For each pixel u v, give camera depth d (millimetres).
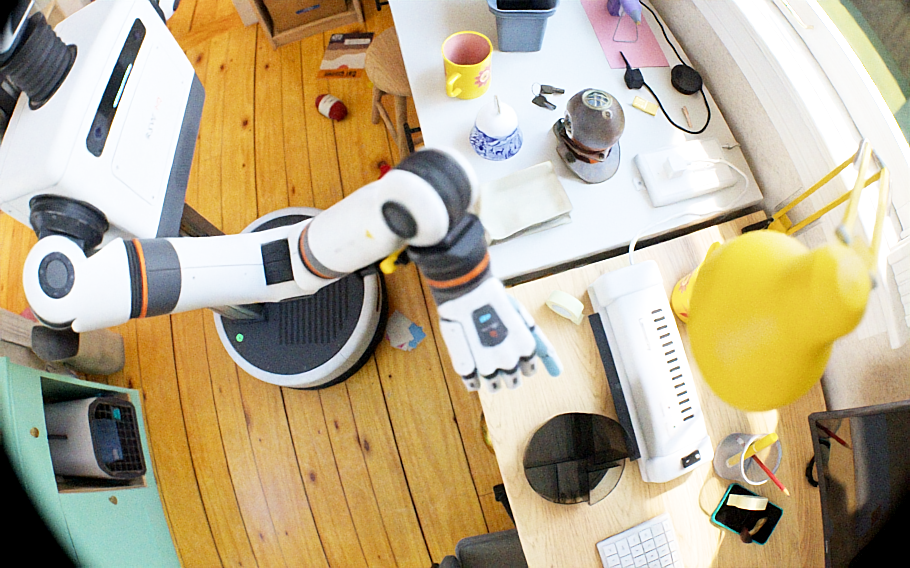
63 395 1151
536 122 818
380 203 360
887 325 448
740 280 284
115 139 391
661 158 761
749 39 668
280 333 1197
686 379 608
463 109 831
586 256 754
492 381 435
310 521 1238
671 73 832
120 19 371
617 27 856
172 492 1245
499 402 672
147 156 457
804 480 583
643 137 805
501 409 668
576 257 741
